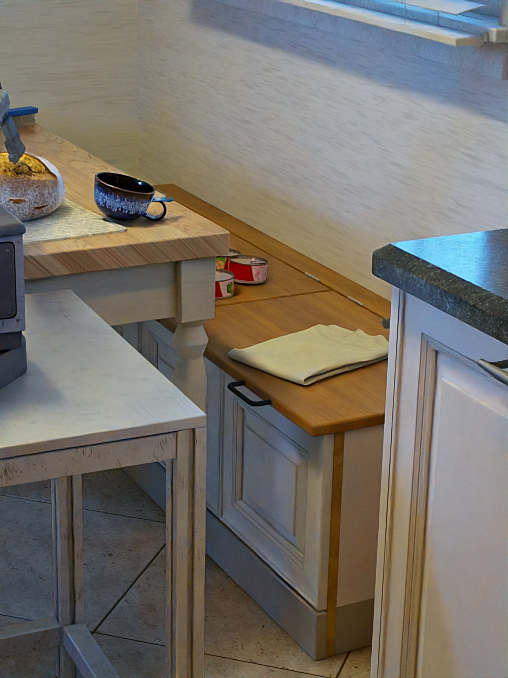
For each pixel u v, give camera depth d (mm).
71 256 2339
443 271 1765
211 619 2763
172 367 3054
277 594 2731
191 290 2479
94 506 3195
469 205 2804
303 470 2603
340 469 2528
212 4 3659
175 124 3954
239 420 2801
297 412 2515
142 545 3032
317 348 2778
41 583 2875
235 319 2963
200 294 2490
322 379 2663
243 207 3659
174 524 1894
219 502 2920
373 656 2070
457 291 1720
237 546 2861
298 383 2629
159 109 4034
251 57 3513
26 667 2595
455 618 1868
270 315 2992
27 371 1979
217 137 3736
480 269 1771
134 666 2606
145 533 3082
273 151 3478
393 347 1910
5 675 2570
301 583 2658
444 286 1740
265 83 3468
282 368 2659
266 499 2734
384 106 3022
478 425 1764
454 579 1858
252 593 2829
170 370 3058
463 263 1793
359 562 2613
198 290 2486
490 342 1725
